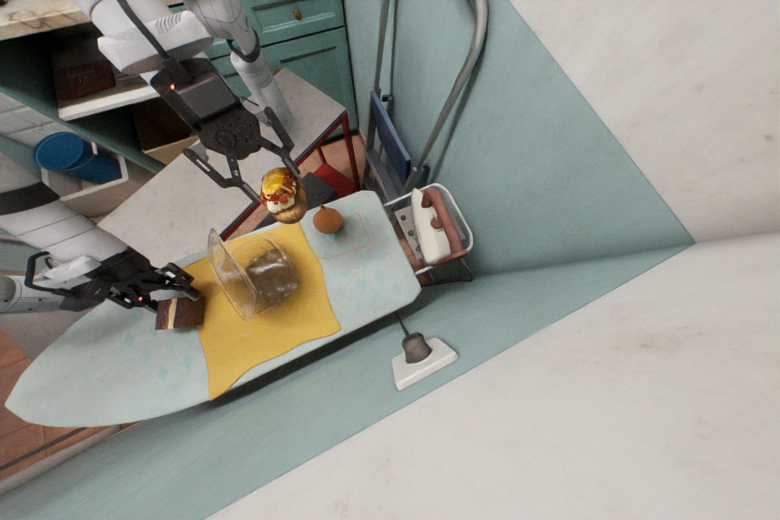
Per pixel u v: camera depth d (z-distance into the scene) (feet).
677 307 0.487
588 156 0.965
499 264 1.955
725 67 0.584
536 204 1.325
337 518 0.360
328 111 2.453
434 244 1.629
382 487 0.379
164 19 0.559
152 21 0.552
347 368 1.192
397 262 1.750
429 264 1.693
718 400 0.281
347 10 2.918
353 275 1.705
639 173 0.829
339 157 5.220
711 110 0.631
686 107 0.669
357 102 4.368
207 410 1.878
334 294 1.661
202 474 0.731
